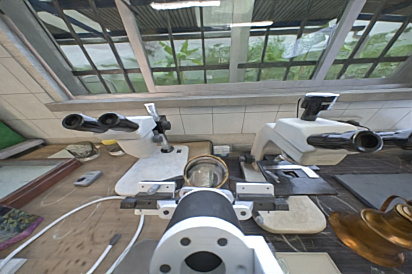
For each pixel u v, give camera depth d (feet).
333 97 0.658
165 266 0.205
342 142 0.471
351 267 0.867
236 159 2.040
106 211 1.041
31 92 1.615
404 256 0.908
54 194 1.221
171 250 0.207
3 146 1.868
